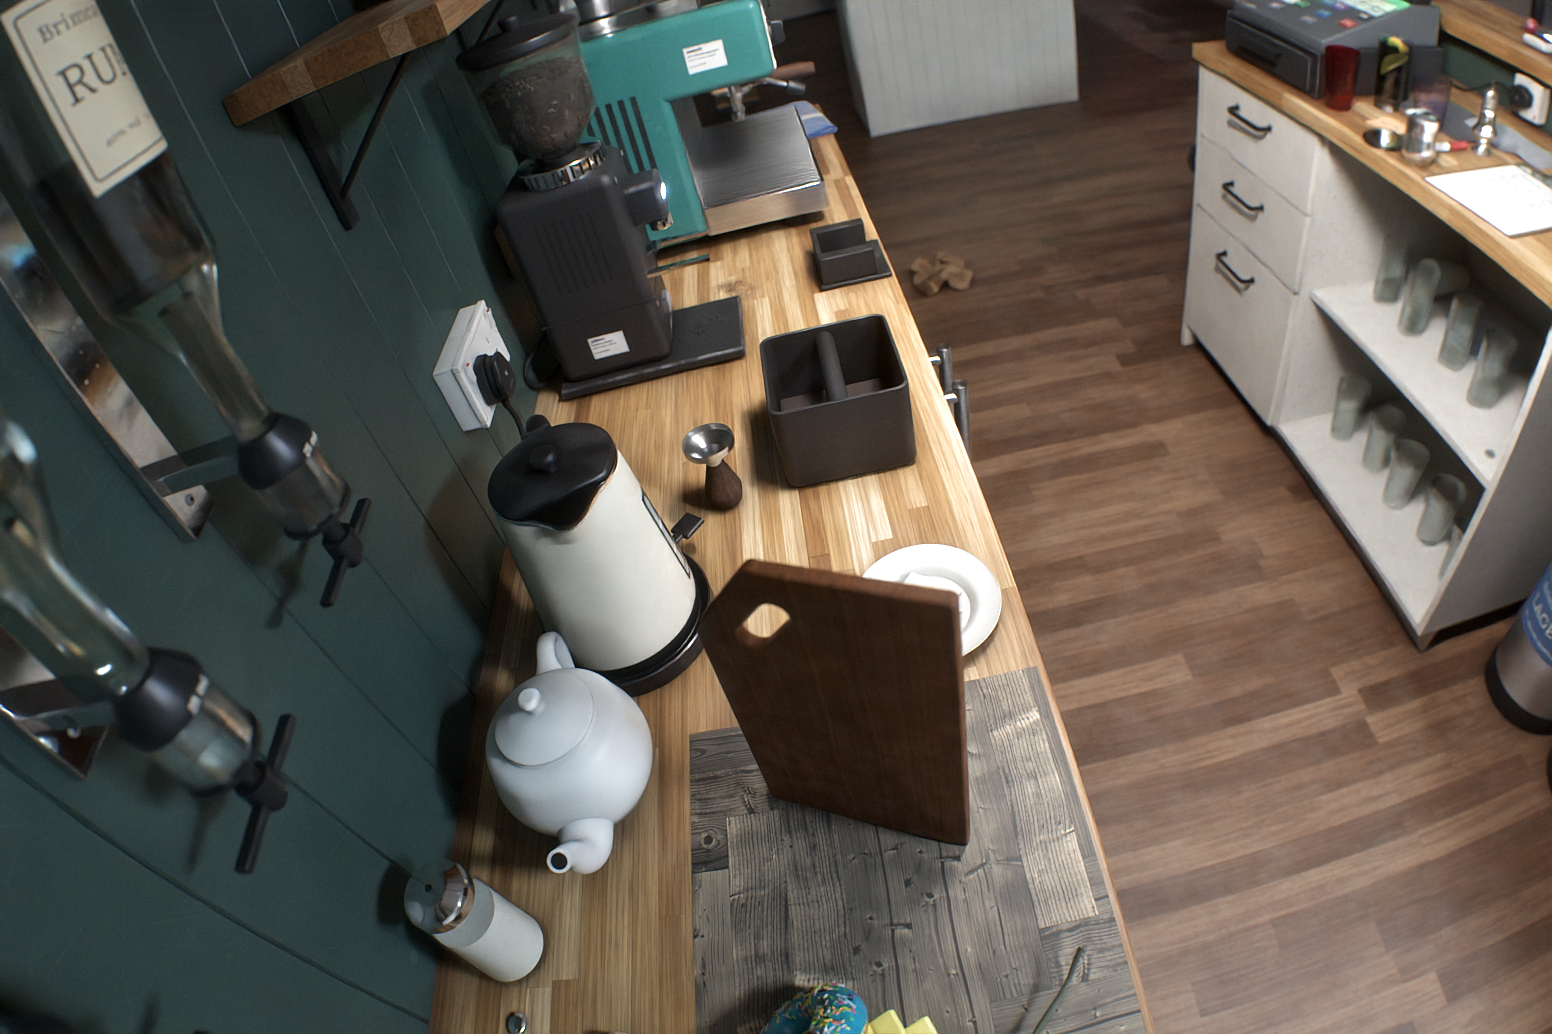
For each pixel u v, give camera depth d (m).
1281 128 1.513
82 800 0.337
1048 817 0.600
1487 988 0.985
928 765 0.524
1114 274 2.690
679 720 0.747
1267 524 1.817
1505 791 1.205
